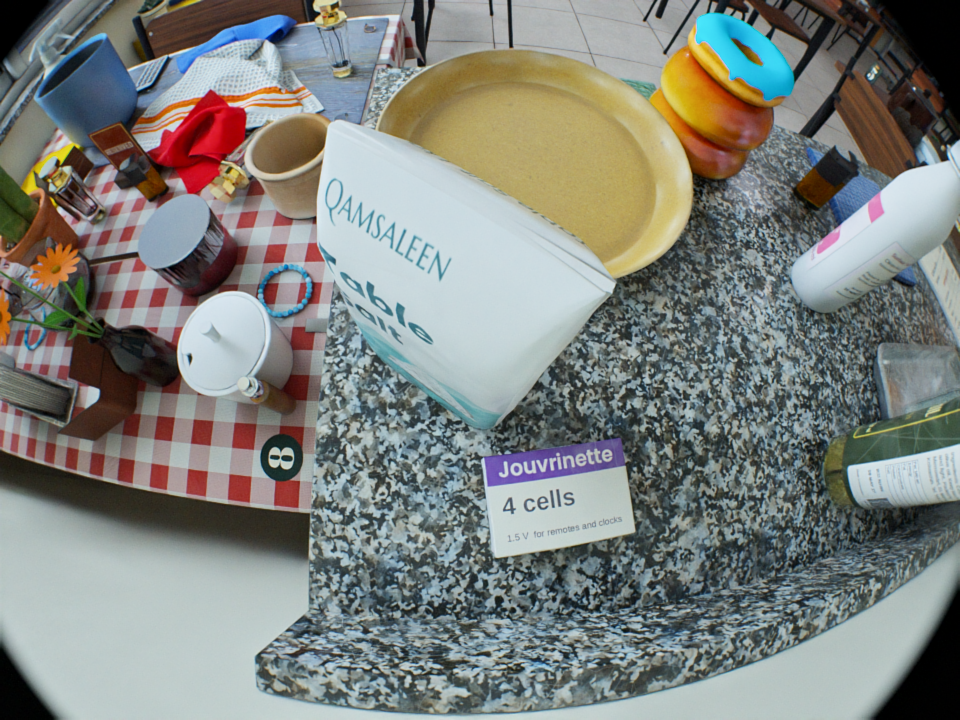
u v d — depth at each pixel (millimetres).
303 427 348
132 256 325
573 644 152
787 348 250
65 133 392
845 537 205
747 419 232
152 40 557
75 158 409
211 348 290
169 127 454
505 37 1704
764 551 204
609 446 208
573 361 241
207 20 559
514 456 205
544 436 226
